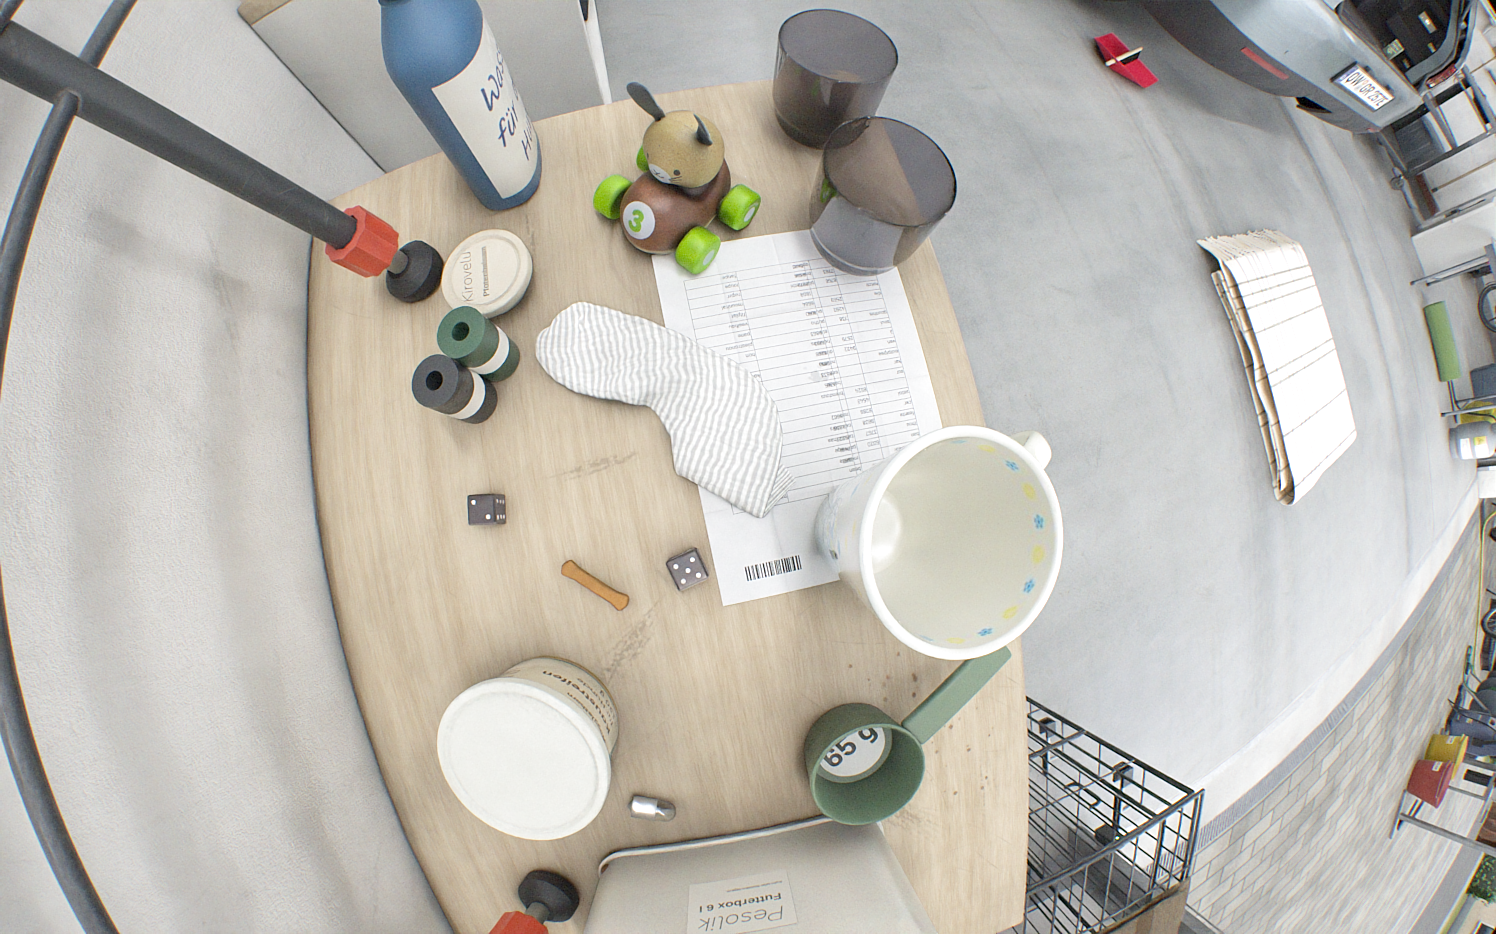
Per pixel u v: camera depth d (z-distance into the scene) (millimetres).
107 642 129
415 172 343
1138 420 1002
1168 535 981
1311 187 1094
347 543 322
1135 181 1055
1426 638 938
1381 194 1134
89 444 136
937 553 267
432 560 321
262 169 174
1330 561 974
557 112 474
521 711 243
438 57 187
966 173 1043
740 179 342
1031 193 1042
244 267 262
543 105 457
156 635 161
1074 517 984
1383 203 1128
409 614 318
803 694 316
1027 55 1084
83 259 125
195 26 159
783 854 270
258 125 256
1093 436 998
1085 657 961
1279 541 980
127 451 162
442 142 250
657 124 257
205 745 170
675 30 1072
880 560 314
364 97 354
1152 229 1043
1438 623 941
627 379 312
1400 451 1009
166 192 178
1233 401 1009
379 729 311
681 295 334
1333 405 922
